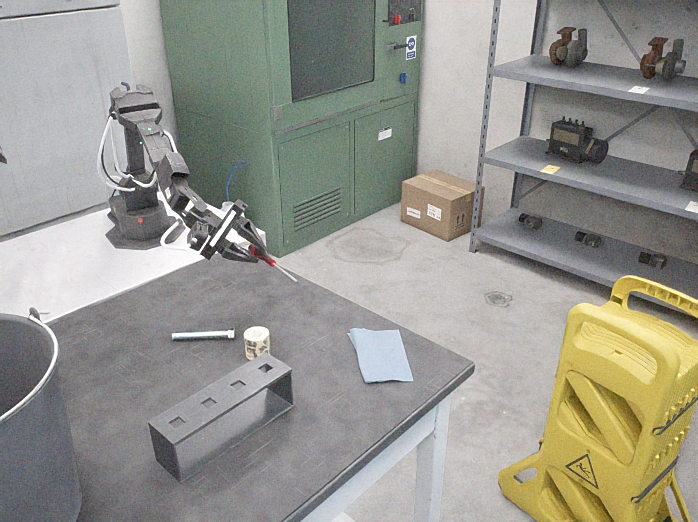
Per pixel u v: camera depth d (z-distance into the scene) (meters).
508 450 2.209
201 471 1.001
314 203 3.491
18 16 2.177
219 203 3.646
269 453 1.033
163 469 1.005
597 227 3.441
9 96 2.212
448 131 3.888
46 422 0.804
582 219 3.485
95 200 2.581
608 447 1.681
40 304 1.472
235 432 1.070
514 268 3.331
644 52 2.962
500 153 3.257
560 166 3.086
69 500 0.891
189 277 1.533
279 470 1.001
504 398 2.445
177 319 1.375
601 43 3.080
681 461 2.160
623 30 2.991
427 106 3.928
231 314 1.391
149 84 3.504
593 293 3.109
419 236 3.666
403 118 3.842
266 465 1.011
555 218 3.597
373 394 1.158
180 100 3.538
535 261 3.396
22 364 0.944
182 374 1.211
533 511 1.943
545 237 3.381
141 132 1.436
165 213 1.769
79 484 0.970
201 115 3.450
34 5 2.175
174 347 1.287
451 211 3.511
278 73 2.967
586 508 1.785
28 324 0.899
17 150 2.291
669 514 1.866
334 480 0.988
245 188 3.412
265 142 3.148
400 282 3.213
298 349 1.278
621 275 3.024
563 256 3.194
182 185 1.358
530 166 3.089
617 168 3.057
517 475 2.111
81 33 2.322
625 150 3.187
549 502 1.897
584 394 1.656
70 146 2.431
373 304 3.035
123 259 1.661
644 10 2.898
